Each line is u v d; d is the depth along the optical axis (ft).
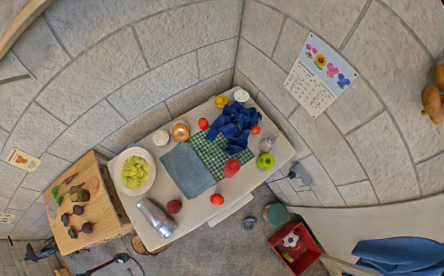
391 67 0.561
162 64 1.841
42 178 1.488
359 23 0.615
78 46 0.872
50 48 0.627
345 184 1.717
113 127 2.147
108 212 1.734
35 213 1.671
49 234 2.884
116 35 1.093
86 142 1.919
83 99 1.379
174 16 1.311
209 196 2.065
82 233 1.521
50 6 0.324
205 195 2.069
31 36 0.355
